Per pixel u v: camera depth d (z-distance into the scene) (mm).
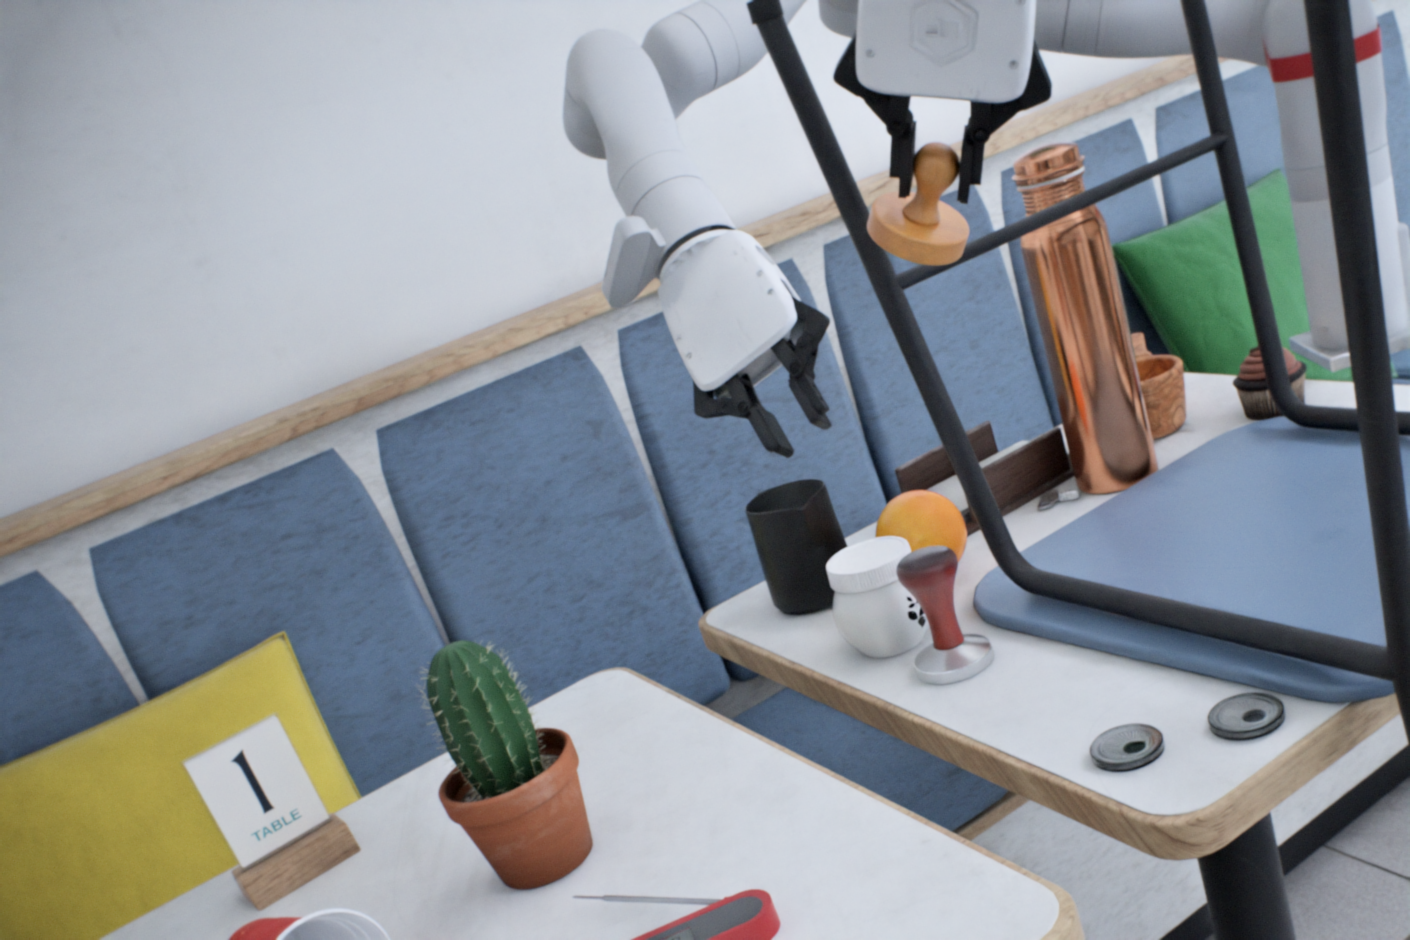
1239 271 1928
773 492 1179
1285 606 897
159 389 1392
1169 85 1967
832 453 1749
